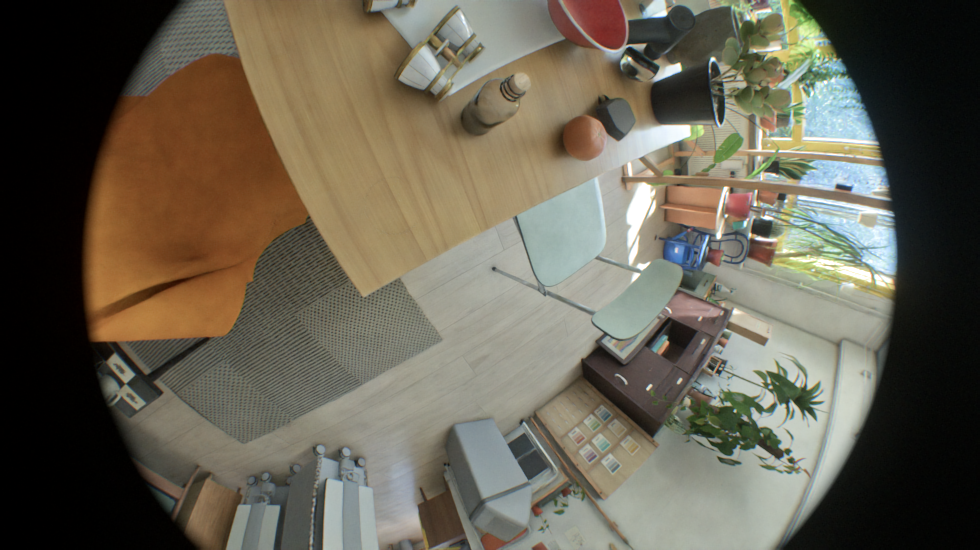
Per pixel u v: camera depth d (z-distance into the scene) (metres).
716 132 1.260
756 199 1.186
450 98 0.198
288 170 0.154
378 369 1.033
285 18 0.098
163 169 0.181
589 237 0.757
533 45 0.210
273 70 0.115
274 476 0.878
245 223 0.315
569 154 0.283
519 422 1.797
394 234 0.219
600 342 1.850
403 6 0.141
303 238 0.725
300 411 0.884
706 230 1.871
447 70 0.186
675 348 1.799
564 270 0.737
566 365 1.794
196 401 0.568
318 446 0.966
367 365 0.999
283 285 0.728
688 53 0.267
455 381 1.291
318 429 0.964
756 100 0.175
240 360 0.683
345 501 0.735
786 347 1.099
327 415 0.970
